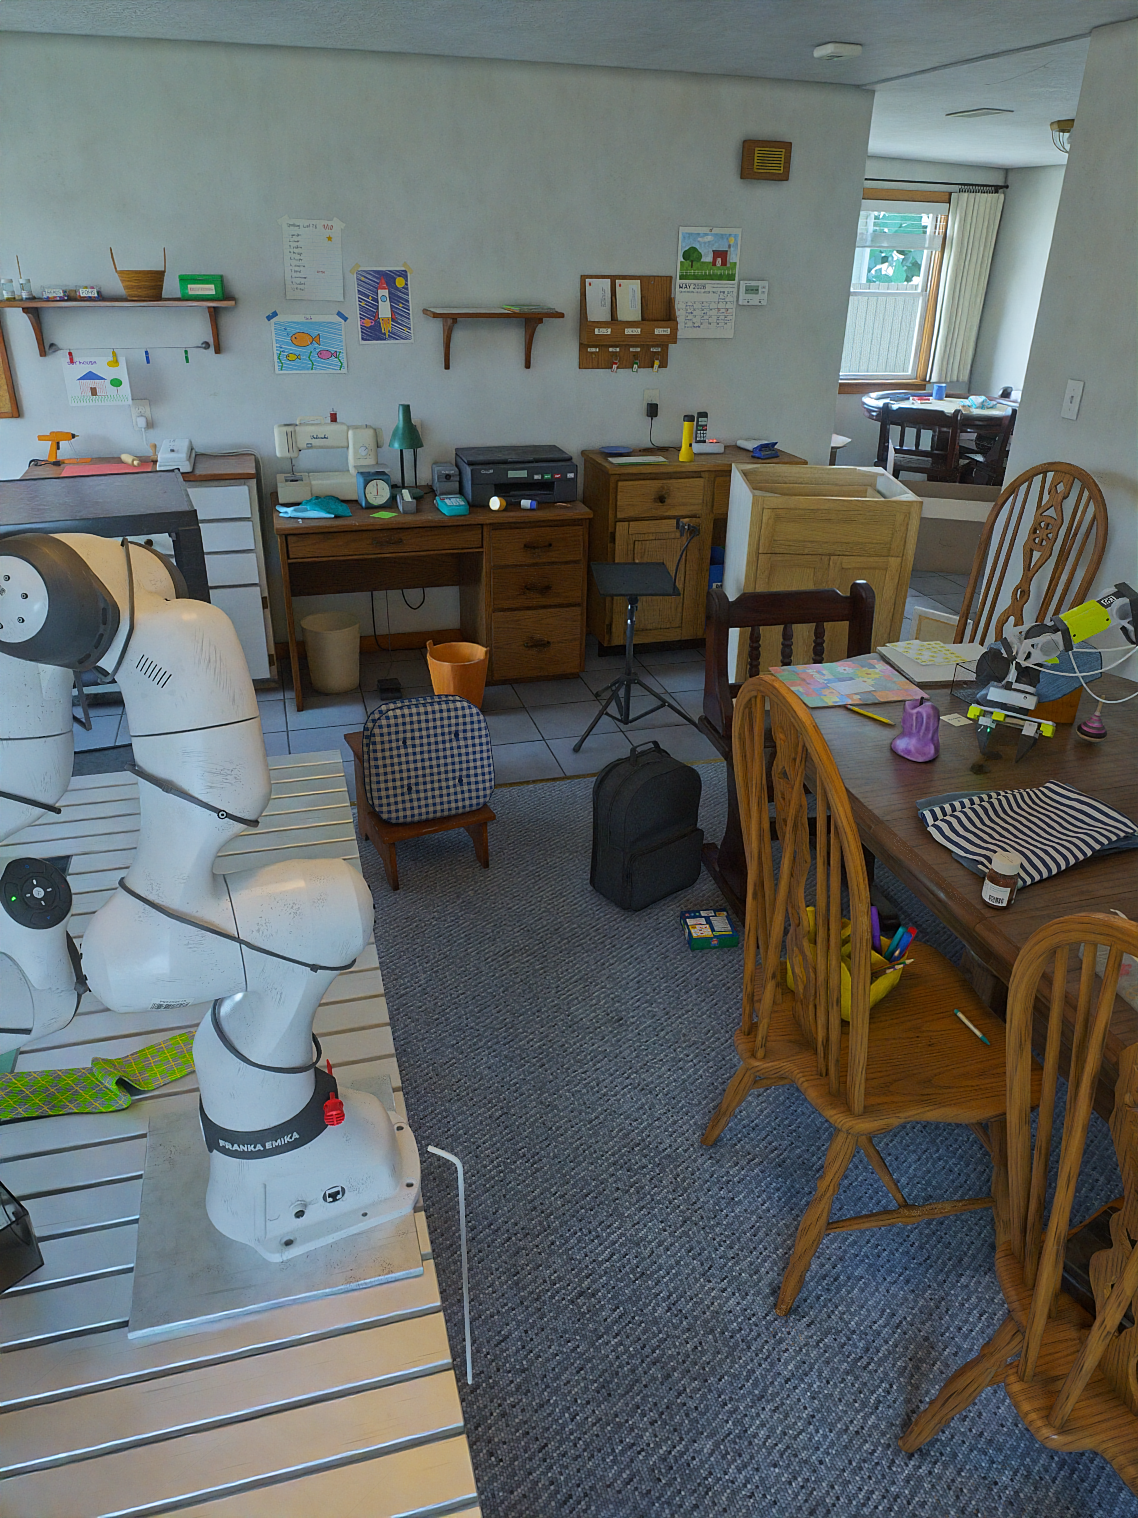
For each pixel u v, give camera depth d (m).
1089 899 1.638
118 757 3.226
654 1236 1.933
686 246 4.232
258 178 3.709
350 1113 1.060
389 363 4.116
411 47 3.549
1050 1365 1.257
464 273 4.046
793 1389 1.675
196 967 0.874
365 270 3.942
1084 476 3.004
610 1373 1.694
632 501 4.233
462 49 3.570
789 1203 2.006
